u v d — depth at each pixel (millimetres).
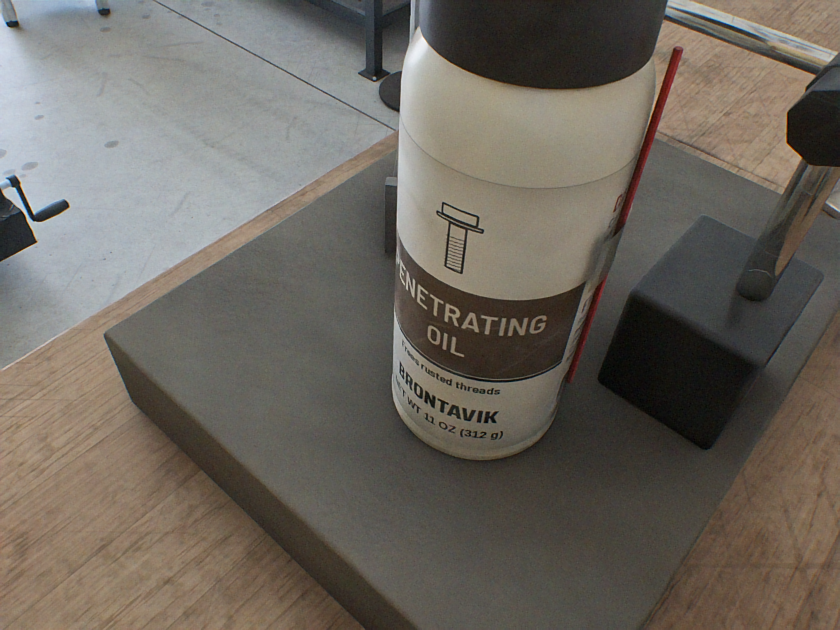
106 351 354
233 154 1975
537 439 264
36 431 321
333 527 241
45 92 2155
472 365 220
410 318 226
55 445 316
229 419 268
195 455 300
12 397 333
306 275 323
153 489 304
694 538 243
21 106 2098
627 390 275
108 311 372
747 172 479
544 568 234
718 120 522
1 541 286
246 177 1906
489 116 159
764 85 560
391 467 257
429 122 170
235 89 2207
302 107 2152
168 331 297
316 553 252
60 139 1992
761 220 362
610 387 281
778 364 297
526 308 200
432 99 167
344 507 246
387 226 323
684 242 265
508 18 145
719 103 539
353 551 235
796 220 218
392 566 232
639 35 152
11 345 1485
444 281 200
